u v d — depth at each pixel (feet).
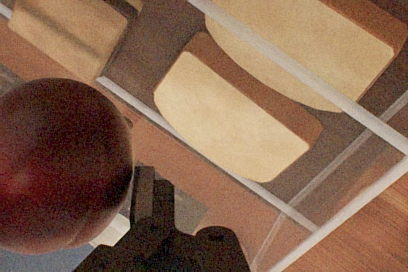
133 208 0.788
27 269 11.069
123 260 0.668
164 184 0.861
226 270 0.682
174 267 0.739
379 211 1.702
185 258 0.730
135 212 0.780
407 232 1.704
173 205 0.819
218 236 0.723
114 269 0.656
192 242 0.753
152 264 0.711
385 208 1.685
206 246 0.717
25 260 10.878
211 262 0.693
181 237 0.761
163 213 0.804
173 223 0.754
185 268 0.735
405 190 1.615
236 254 0.704
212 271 0.680
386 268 1.830
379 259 1.820
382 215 1.706
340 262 1.904
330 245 1.876
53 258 10.360
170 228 0.746
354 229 1.788
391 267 1.818
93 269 0.656
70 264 10.223
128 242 0.724
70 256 10.050
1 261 11.343
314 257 1.944
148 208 0.787
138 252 0.683
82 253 9.816
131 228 0.746
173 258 0.735
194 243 0.751
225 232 0.739
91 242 9.478
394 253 1.777
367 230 1.767
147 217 0.765
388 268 1.827
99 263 0.664
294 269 2.026
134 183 0.836
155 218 0.754
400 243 1.742
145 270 0.698
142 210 0.784
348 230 1.802
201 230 0.742
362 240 1.802
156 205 0.819
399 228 1.708
